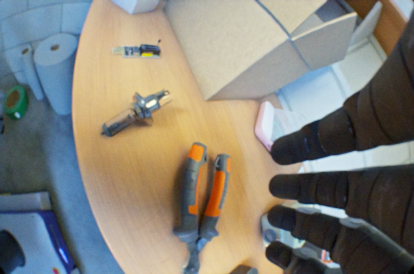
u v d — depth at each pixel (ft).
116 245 0.334
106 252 1.865
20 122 1.398
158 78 0.693
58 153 1.995
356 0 0.468
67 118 2.314
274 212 0.381
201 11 0.696
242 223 0.687
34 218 0.810
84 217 1.925
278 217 0.359
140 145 0.530
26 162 1.373
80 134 0.395
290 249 0.288
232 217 0.664
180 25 0.857
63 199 1.770
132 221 0.406
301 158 0.248
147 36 0.747
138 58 0.655
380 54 0.629
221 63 0.697
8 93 0.973
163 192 0.518
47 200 1.307
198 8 0.706
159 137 0.592
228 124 0.896
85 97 0.438
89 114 0.435
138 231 0.403
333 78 1.206
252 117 1.114
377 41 0.595
